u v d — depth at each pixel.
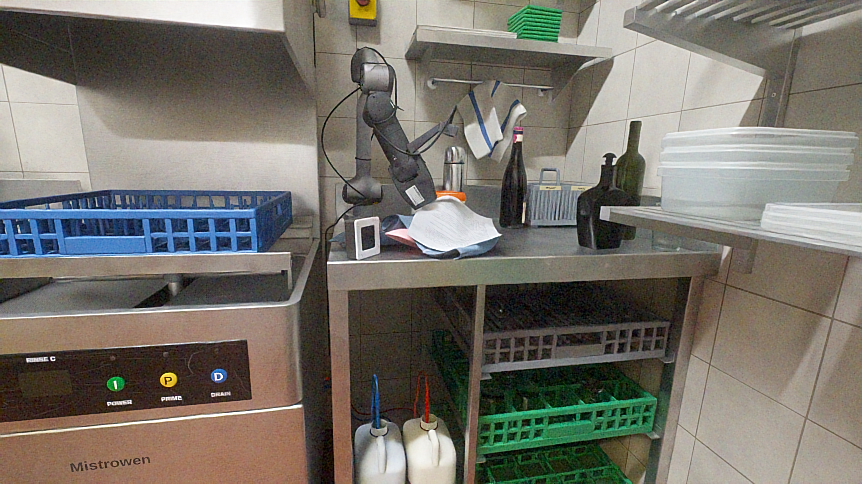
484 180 1.455
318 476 1.027
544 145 1.473
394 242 0.887
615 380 1.108
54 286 0.925
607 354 0.951
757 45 0.706
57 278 0.887
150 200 1.110
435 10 1.294
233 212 0.708
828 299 0.687
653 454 1.041
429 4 1.286
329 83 1.277
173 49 1.112
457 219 0.942
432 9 1.291
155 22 0.561
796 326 0.737
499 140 1.286
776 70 0.725
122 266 0.679
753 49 0.706
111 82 1.099
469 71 1.358
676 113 0.995
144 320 0.641
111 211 0.668
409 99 1.338
